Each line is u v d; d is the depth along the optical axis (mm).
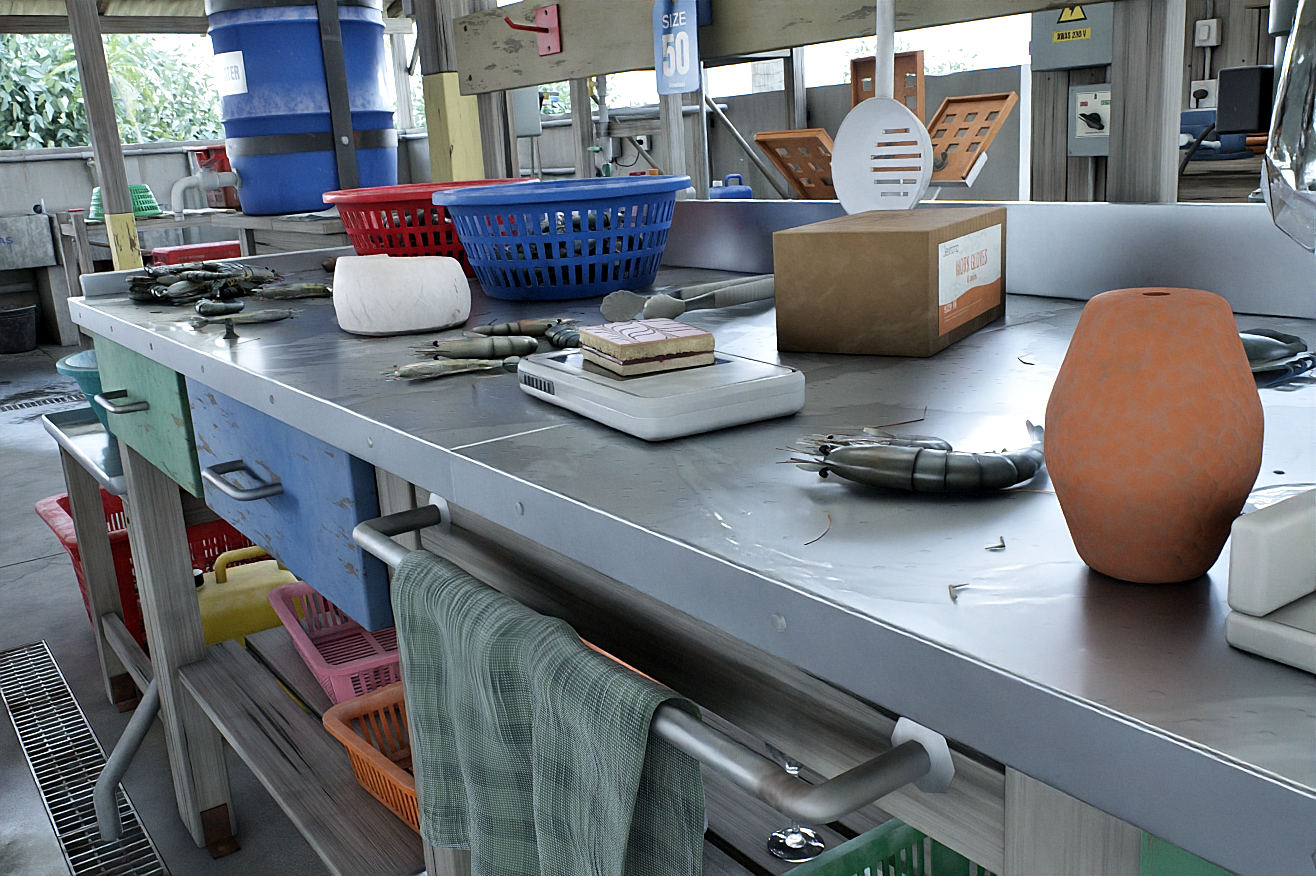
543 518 581
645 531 506
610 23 1523
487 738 594
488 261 1251
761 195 5670
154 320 1312
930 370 786
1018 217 1074
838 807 408
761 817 1253
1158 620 381
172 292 1430
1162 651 360
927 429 636
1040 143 4323
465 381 851
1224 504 389
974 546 458
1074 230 1029
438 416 743
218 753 1783
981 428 631
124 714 2251
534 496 585
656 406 633
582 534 552
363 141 2118
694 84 1353
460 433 695
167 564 1692
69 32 7429
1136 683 341
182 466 1282
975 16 1063
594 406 682
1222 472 383
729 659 533
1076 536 420
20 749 2139
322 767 1413
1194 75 3804
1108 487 393
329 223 1814
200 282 1475
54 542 3340
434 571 639
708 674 549
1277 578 349
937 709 381
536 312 1181
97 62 4373
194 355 1093
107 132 4433
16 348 7016
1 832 1871
